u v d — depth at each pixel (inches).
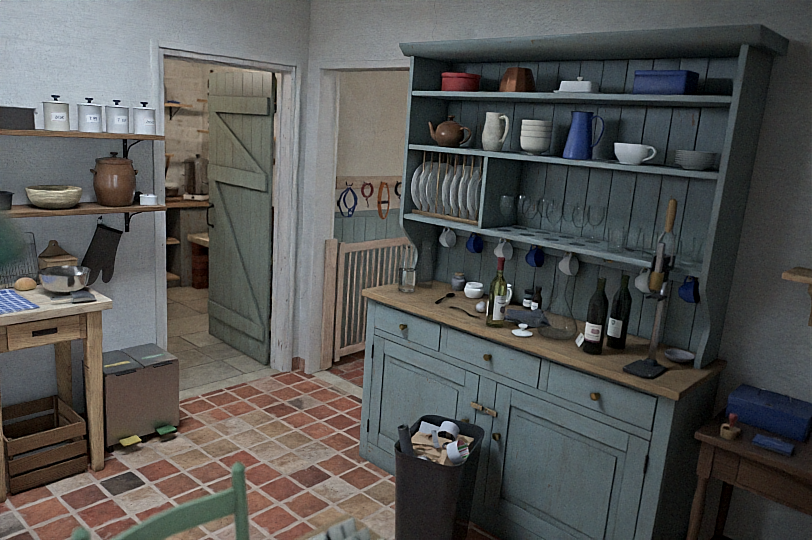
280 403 155.80
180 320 212.38
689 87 89.82
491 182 112.80
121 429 128.39
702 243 98.07
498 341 104.97
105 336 137.14
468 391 110.62
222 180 182.51
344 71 159.75
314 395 161.54
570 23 110.71
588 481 96.30
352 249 175.96
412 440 102.21
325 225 168.43
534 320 109.74
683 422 90.10
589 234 110.97
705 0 95.41
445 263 134.56
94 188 124.52
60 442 125.87
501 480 107.85
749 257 95.16
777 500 80.38
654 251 102.13
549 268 117.26
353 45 148.72
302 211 168.80
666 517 93.42
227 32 143.32
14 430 123.58
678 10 98.18
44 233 124.25
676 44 86.34
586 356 95.47
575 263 112.63
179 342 192.05
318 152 161.71
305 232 169.40
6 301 109.41
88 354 115.34
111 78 127.45
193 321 212.22
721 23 94.24
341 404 157.42
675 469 91.86
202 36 139.26
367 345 127.69
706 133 95.89
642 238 104.52
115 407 126.53
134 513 109.58
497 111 121.28
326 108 160.94
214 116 182.03
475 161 126.17
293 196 164.75
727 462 84.10
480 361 107.87
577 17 109.67
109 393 125.05
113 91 128.23
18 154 118.31
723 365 96.56
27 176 120.15
